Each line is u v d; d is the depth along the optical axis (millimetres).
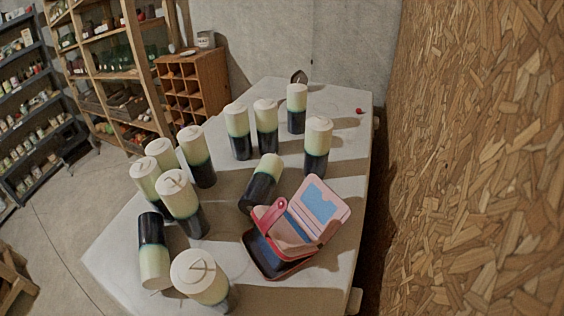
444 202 225
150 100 1159
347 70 1005
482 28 162
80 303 774
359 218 414
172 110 1306
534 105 90
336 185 486
